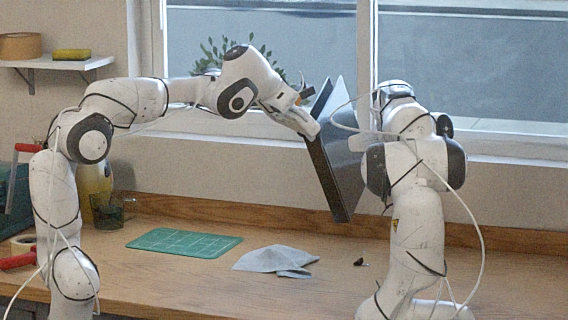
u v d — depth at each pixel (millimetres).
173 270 3158
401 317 2277
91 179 3586
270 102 2820
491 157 3257
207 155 3613
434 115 2680
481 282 2951
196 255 3273
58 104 3835
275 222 3510
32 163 2658
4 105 3937
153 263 3223
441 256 2245
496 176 3199
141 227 3575
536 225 3166
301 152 3466
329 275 3068
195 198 3626
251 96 2792
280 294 2938
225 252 3299
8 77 3910
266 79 2811
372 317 2303
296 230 3483
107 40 3708
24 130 3916
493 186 3208
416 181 2261
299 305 2854
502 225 3213
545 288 2875
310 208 3483
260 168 3537
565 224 3126
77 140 2596
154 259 3259
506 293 2858
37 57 3716
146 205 3710
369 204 3393
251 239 3416
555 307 2737
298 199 3496
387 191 2261
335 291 2943
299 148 3467
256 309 2838
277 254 3174
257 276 3084
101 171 3602
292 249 3302
